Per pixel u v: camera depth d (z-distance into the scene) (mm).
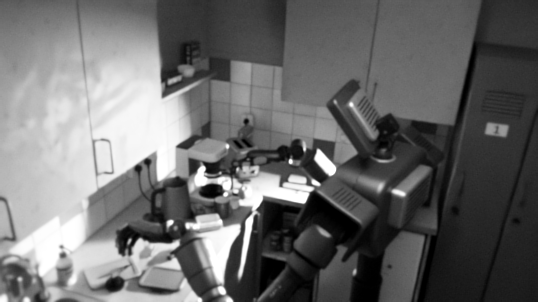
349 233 1581
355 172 1682
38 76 1327
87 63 1517
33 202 1391
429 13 2382
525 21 2580
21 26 1236
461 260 2719
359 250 1729
